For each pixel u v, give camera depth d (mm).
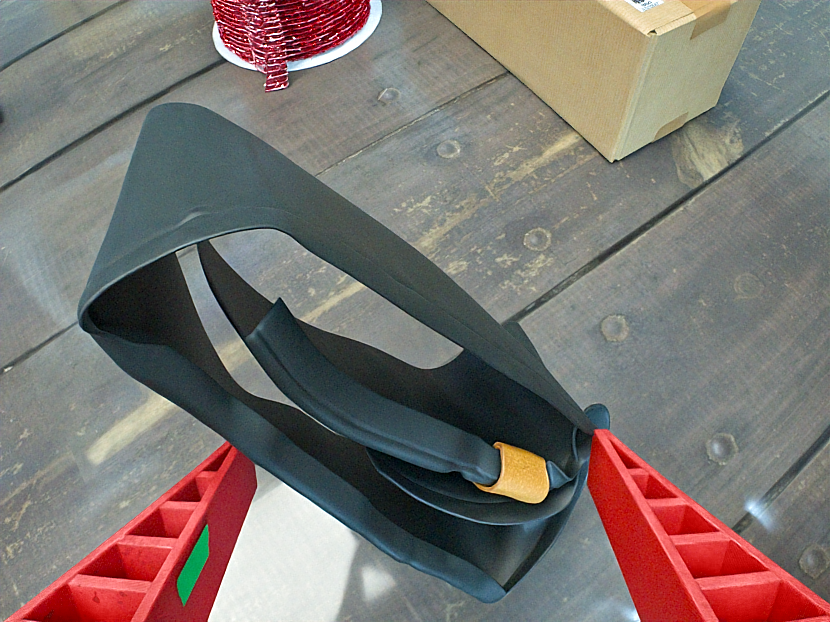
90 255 355
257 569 266
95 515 279
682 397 298
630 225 350
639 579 123
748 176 366
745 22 322
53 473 290
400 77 418
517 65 401
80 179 386
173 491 132
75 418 304
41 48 467
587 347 314
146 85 429
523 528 197
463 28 434
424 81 415
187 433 299
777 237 343
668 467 282
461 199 363
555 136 385
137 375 100
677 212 353
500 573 194
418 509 212
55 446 297
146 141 135
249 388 310
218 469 149
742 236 344
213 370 169
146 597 98
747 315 319
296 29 408
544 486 167
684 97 353
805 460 278
